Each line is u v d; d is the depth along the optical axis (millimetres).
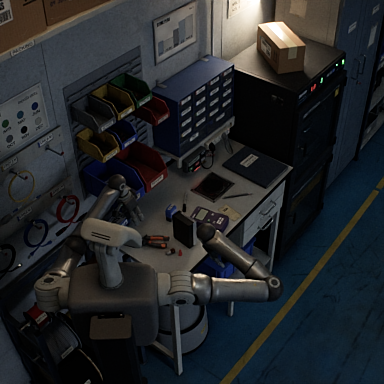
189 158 2723
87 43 2106
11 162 2026
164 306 2852
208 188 2772
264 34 2829
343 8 2871
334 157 3866
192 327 2979
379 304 3305
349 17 2997
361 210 3937
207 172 2884
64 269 1904
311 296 3368
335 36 2999
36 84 1978
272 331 3181
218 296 1819
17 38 1485
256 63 2865
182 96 2512
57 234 2335
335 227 3813
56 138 2174
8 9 1414
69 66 2081
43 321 2249
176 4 2445
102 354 1680
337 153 3887
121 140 2349
